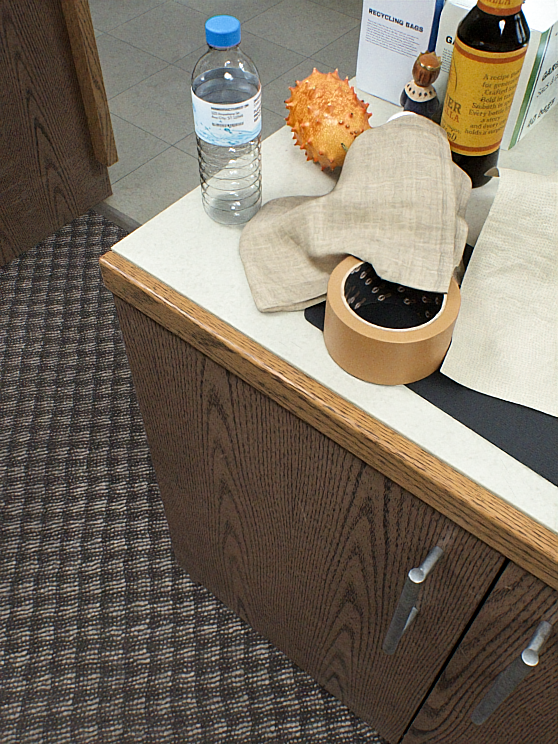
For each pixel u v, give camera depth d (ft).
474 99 2.088
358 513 2.085
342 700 3.374
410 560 2.054
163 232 2.203
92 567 4.172
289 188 2.334
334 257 1.950
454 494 1.667
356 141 2.147
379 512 1.998
